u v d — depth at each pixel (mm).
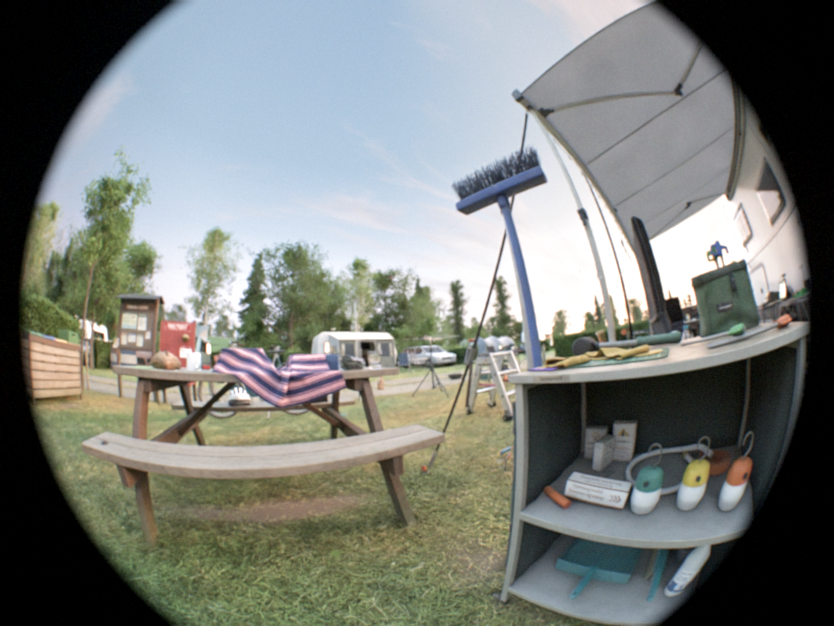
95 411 860
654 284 558
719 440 197
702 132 584
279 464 627
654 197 1702
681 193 1506
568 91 845
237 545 470
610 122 984
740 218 996
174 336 2801
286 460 668
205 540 407
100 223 1592
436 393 4822
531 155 491
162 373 665
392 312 35217
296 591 342
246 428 2115
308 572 455
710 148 680
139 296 2361
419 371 12351
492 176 578
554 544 446
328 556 570
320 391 1078
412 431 1048
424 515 896
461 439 1975
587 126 1077
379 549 643
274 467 599
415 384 6624
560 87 833
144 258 10358
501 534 673
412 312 33964
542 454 459
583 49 524
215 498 753
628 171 1422
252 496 893
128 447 336
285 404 972
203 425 1929
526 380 416
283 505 888
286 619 198
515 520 382
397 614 306
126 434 919
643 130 942
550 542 454
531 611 238
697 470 144
